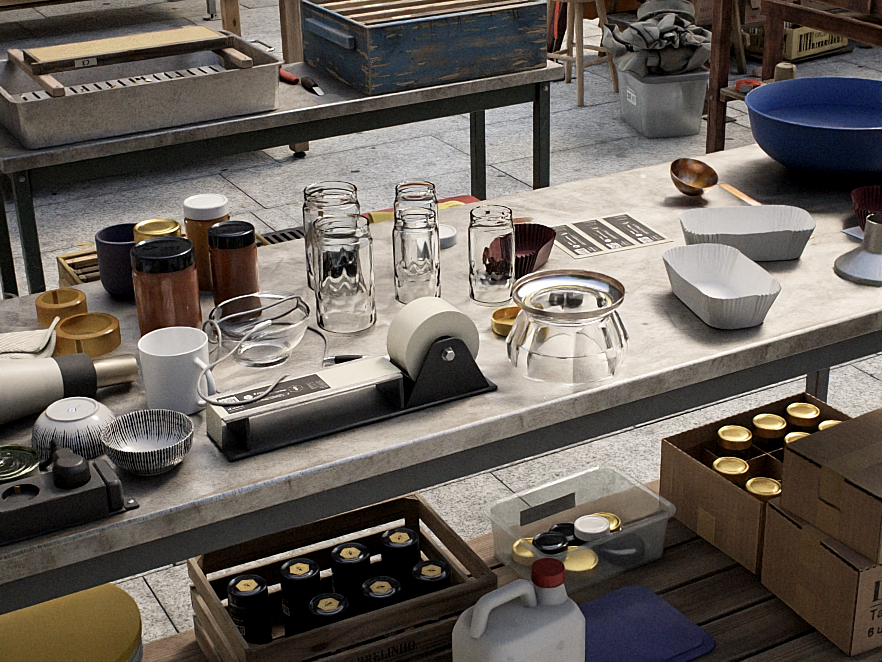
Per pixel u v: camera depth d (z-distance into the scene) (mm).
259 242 3792
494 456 1832
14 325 2053
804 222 2237
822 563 2375
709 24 6419
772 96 2662
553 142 5643
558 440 1874
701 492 2662
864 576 2298
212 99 3350
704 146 5543
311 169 5413
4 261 3613
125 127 3276
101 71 3600
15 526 1526
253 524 1692
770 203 2435
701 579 2584
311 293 2132
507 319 2021
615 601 2506
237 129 3385
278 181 5295
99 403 1740
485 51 3642
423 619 2264
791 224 2263
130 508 1588
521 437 1842
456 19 3570
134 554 1629
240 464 1674
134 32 7599
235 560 2417
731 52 6871
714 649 2387
